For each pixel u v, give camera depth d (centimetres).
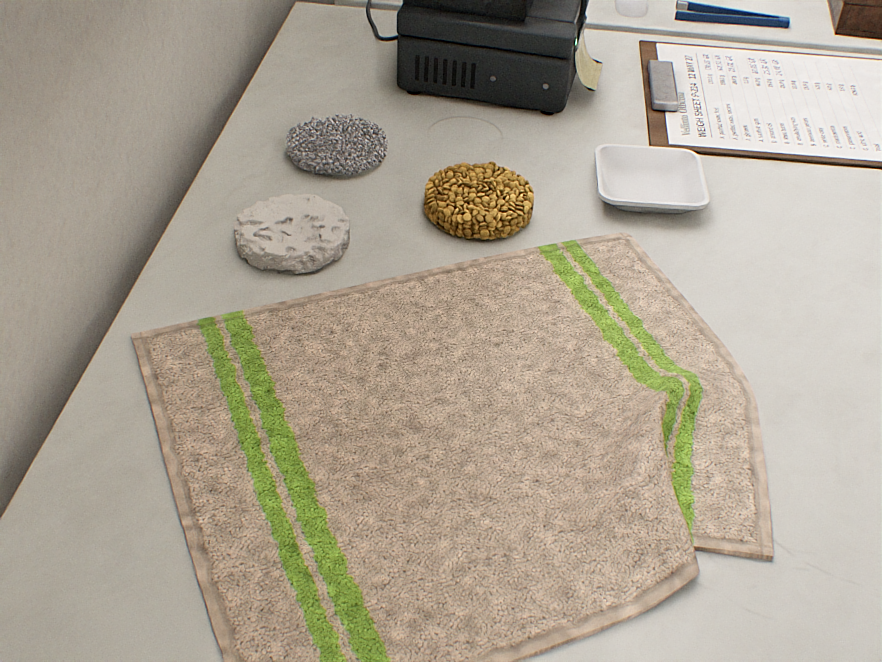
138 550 62.6
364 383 73.5
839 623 60.7
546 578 61.7
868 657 59.1
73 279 75.6
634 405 71.7
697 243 88.4
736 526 65.1
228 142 97.7
